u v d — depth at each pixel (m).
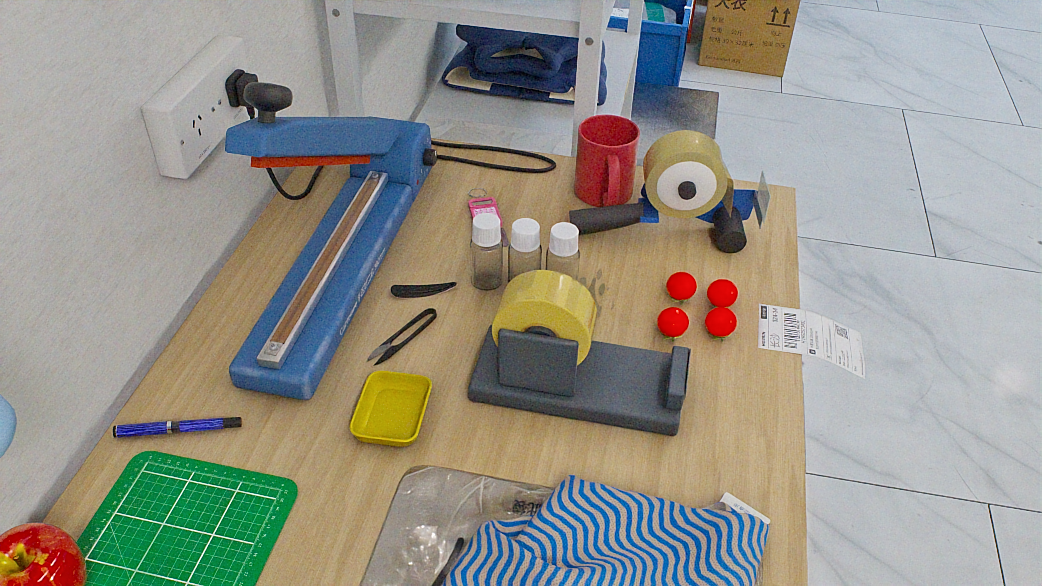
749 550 0.769
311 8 1.257
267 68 1.154
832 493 1.752
